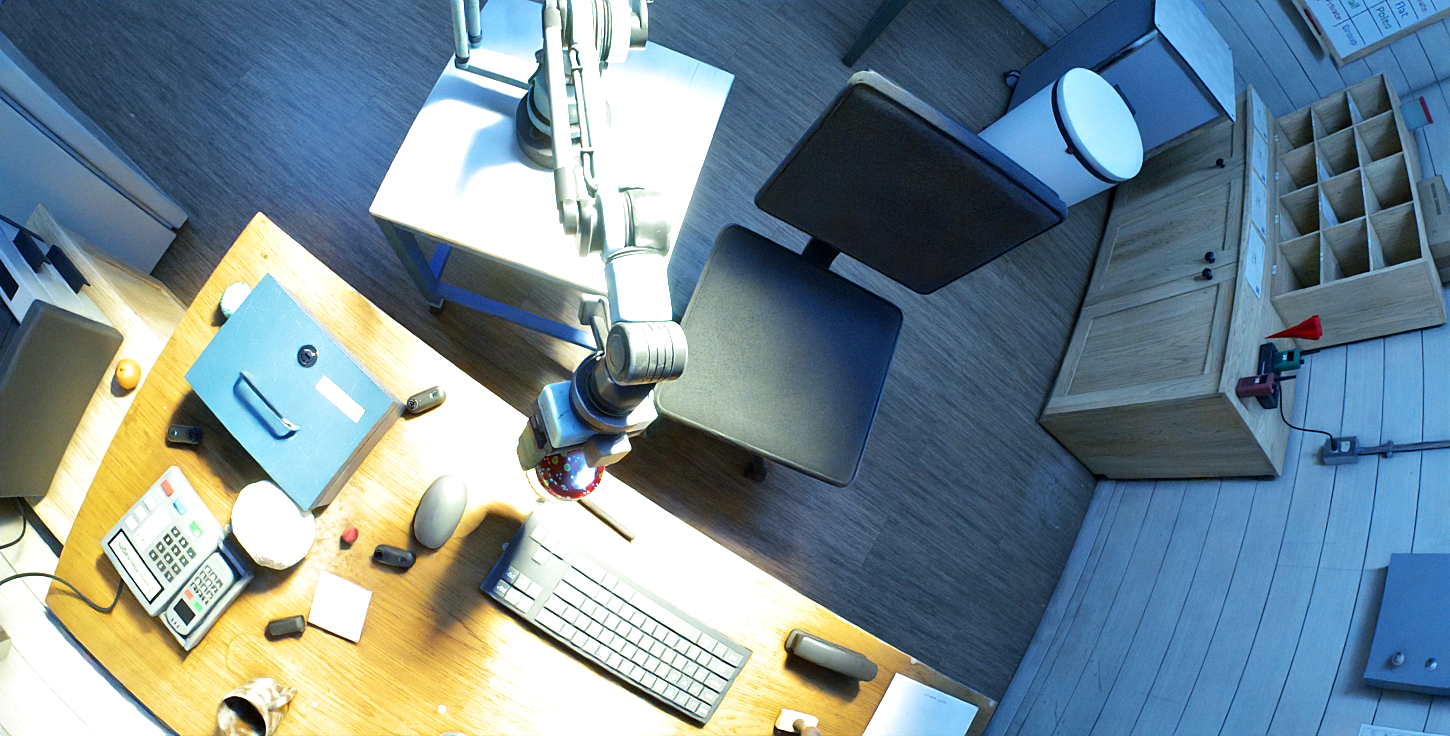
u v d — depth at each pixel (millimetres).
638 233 441
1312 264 1443
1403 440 1014
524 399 1527
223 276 683
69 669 497
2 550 518
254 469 673
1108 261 2098
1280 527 1294
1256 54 1719
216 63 1313
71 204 787
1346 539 1068
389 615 709
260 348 621
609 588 793
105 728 477
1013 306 2073
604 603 787
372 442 704
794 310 1277
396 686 696
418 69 1528
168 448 628
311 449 630
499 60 846
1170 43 1337
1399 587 815
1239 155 1629
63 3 1073
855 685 901
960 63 2181
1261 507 1393
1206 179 1758
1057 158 1456
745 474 1654
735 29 1871
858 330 1320
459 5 682
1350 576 1004
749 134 1828
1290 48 1581
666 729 803
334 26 1452
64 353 570
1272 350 1326
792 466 1248
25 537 598
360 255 1430
